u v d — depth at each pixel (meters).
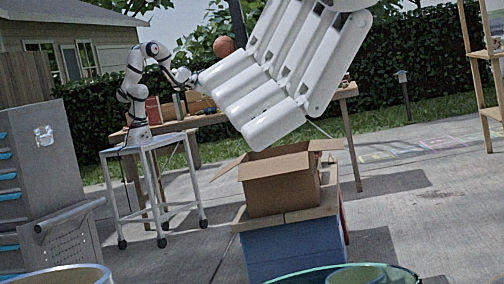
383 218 4.785
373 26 11.159
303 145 3.696
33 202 2.440
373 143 8.005
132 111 5.361
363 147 7.873
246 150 9.458
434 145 7.088
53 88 11.868
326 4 0.360
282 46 0.410
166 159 10.195
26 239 2.378
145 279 4.513
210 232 5.401
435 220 4.488
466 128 7.718
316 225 3.390
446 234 4.157
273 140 0.385
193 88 5.944
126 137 5.345
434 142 7.257
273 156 3.719
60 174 2.565
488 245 3.819
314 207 3.367
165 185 8.087
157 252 5.131
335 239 3.388
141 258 5.056
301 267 3.420
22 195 2.431
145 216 5.898
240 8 8.511
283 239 3.413
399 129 8.657
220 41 8.534
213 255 4.741
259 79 0.414
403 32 11.154
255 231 3.423
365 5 0.364
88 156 11.896
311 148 3.403
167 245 5.276
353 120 10.482
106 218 6.840
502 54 5.210
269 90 0.400
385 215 4.850
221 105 0.413
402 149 7.245
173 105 6.130
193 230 5.583
